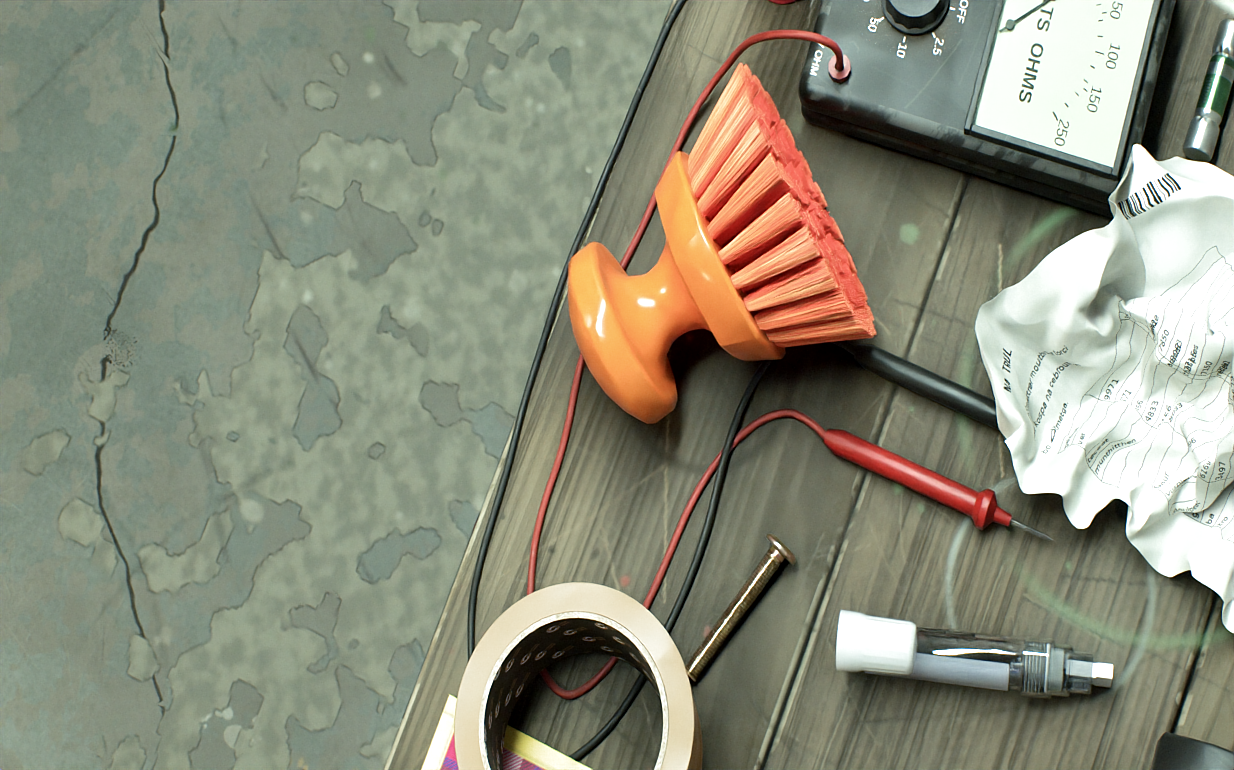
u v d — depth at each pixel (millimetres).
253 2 2014
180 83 2008
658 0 1957
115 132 2007
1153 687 910
